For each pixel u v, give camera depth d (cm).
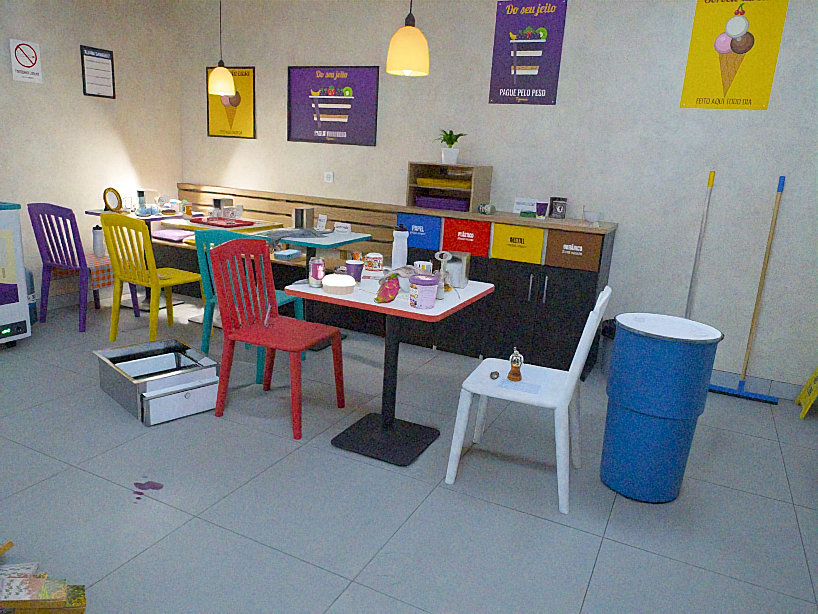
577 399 260.8
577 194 398.1
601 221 392.3
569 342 372.2
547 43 387.7
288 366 370.5
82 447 260.8
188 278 394.5
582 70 381.9
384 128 450.6
